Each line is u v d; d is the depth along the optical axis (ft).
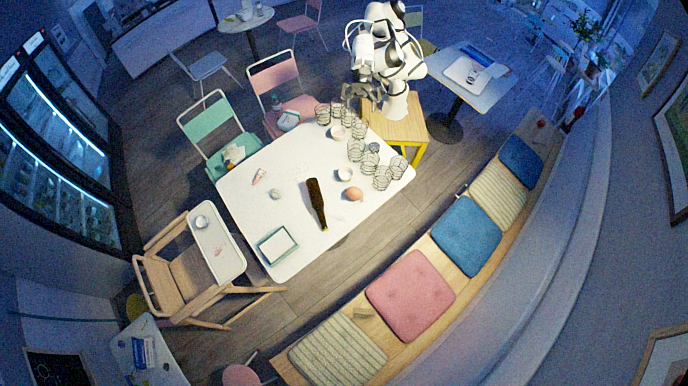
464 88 4.416
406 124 4.427
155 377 2.694
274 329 4.704
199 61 6.607
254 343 4.541
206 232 3.082
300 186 3.473
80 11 6.685
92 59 8.919
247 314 4.832
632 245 0.969
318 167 3.603
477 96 4.335
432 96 7.618
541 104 7.839
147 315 3.244
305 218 3.267
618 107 2.375
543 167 4.711
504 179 4.411
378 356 3.143
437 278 3.647
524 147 4.791
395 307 3.471
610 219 1.557
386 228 5.691
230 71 8.489
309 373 3.031
